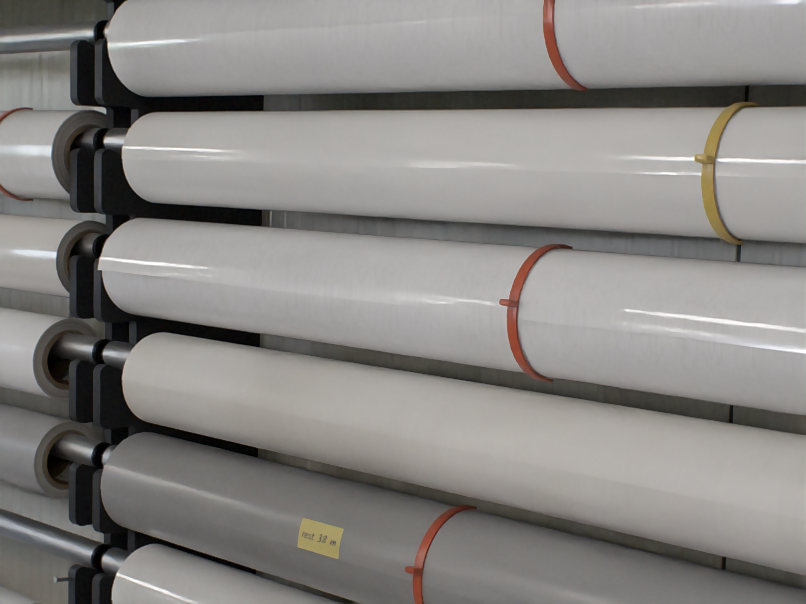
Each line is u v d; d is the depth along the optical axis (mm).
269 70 1720
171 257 1850
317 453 1707
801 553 1271
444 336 1541
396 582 1598
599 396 1795
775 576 1640
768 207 1276
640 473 1376
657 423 1402
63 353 2117
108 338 2102
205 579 1891
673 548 1732
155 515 1900
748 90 1636
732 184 1292
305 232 1746
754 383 1292
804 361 1246
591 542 1492
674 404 1721
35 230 2106
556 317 1427
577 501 1435
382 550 1615
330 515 1686
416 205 1582
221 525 1804
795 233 1282
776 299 1275
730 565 1680
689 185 1323
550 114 1467
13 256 2119
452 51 1511
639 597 1393
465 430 1529
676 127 1346
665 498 1356
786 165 1254
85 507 2087
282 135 1709
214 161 1786
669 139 1342
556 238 1828
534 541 1512
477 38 1481
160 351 1913
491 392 1554
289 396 1718
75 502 2074
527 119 1477
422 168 1548
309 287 1671
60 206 2587
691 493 1336
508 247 1532
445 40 1511
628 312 1370
